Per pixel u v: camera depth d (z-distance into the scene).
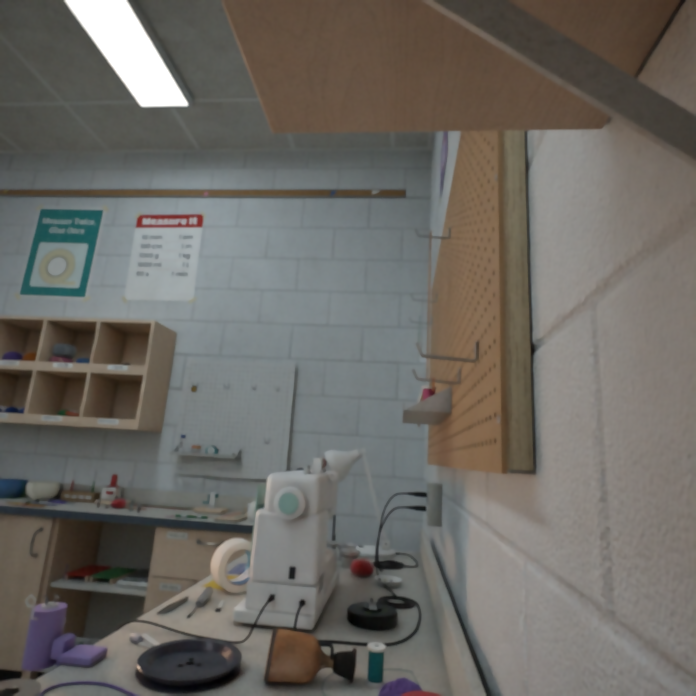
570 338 0.359
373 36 0.249
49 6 2.069
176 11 2.056
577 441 0.337
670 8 0.225
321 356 2.619
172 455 2.572
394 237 2.745
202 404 2.586
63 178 3.066
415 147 2.840
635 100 0.176
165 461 2.565
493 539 0.621
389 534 2.369
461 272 0.808
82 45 2.262
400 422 2.493
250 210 2.878
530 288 0.479
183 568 2.046
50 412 2.603
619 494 0.271
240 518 2.130
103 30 2.115
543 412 0.420
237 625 0.910
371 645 0.722
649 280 0.247
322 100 0.296
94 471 2.589
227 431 2.540
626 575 0.259
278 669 0.673
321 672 0.734
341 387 2.567
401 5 0.231
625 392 0.268
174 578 2.048
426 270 2.678
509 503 0.537
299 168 2.919
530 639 0.435
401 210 2.781
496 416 0.466
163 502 2.476
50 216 3.005
